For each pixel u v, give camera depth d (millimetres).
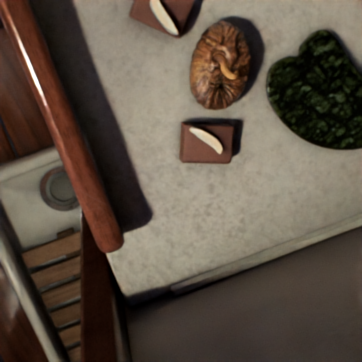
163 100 354
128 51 343
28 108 1179
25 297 1218
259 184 379
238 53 333
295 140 373
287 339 308
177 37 332
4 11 299
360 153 382
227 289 378
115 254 379
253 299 356
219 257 390
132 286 388
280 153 374
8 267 1193
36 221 1239
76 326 1291
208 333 339
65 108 318
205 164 370
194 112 359
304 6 349
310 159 378
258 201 382
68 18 333
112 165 362
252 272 388
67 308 1275
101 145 357
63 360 1305
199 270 391
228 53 329
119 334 345
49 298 1262
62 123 320
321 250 384
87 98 347
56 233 1252
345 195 389
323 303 327
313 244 395
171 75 350
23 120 1185
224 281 389
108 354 326
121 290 390
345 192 389
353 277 341
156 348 343
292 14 349
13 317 1310
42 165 1144
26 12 301
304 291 345
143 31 340
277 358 297
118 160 361
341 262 361
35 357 1347
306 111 362
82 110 349
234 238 388
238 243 389
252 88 359
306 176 381
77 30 335
